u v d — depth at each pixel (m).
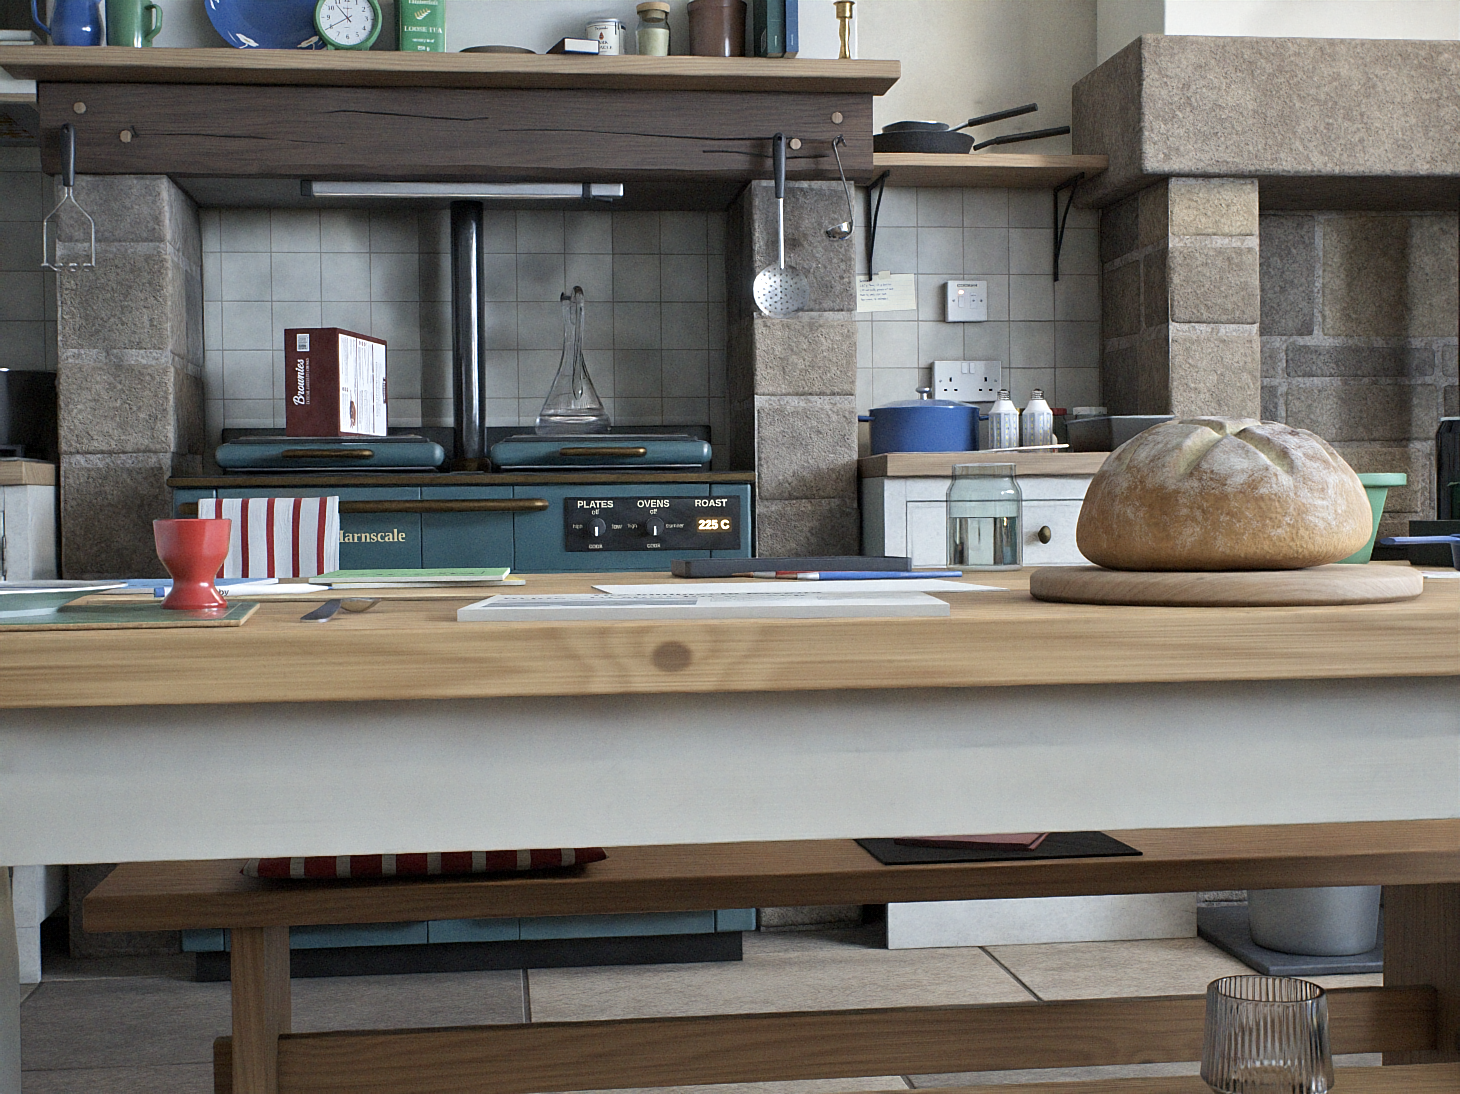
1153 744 1.203
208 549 1.212
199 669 1.056
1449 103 3.760
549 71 3.440
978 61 4.105
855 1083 2.711
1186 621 1.123
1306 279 4.171
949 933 3.541
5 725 1.119
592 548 3.363
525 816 1.157
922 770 1.186
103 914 1.835
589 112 3.568
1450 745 1.227
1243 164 3.712
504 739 1.154
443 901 1.874
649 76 3.478
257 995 1.881
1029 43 4.119
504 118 3.550
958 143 3.869
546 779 1.158
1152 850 2.017
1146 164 3.689
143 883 1.900
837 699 1.178
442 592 1.539
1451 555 1.863
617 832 1.164
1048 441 3.811
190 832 1.133
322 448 3.369
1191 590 1.192
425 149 3.534
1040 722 1.194
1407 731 1.223
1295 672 1.132
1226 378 3.749
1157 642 1.121
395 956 3.381
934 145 3.845
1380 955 3.354
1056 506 3.543
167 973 3.410
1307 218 4.169
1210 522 1.221
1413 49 3.749
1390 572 1.219
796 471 3.671
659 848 2.062
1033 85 4.122
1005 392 3.813
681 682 1.088
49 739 1.123
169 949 3.555
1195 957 3.440
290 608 1.316
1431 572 1.668
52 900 3.461
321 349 3.445
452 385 3.889
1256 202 3.754
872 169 3.636
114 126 3.466
